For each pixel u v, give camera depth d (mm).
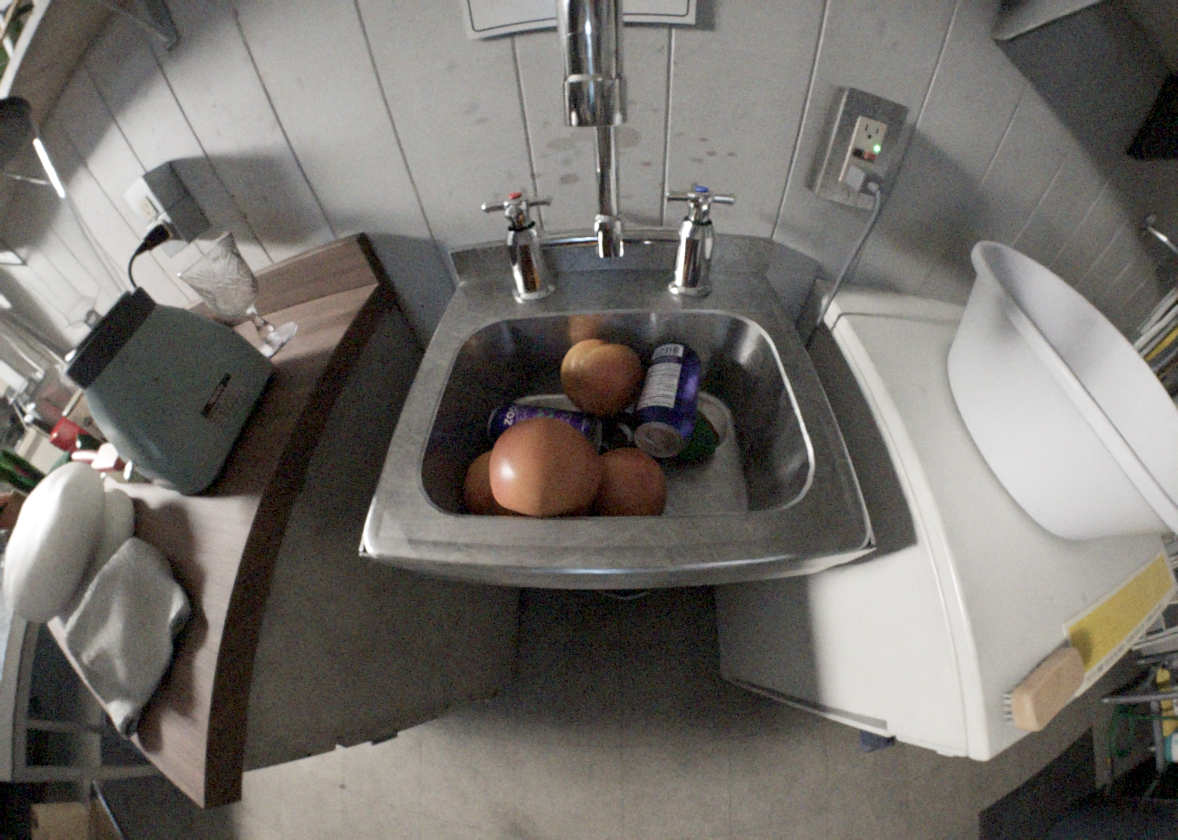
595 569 213
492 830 593
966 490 228
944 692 172
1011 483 211
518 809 635
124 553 127
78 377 89
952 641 181
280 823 470
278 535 224
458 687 526
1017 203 230
